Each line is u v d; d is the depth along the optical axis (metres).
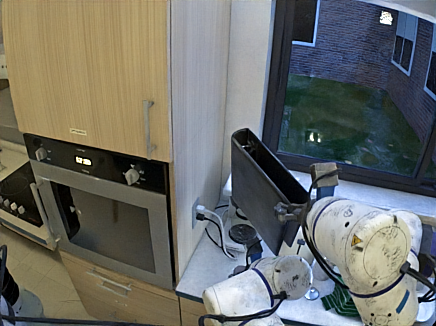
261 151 0.765
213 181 1.390
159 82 0.733
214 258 1.251
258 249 0.775
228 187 1.164
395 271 0.325
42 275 2.035
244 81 1.275
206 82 1.016
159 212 0.953
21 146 1.941
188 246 1.179
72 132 0.911
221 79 1.196
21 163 1.845
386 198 1.383
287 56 1.322
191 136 0.972
